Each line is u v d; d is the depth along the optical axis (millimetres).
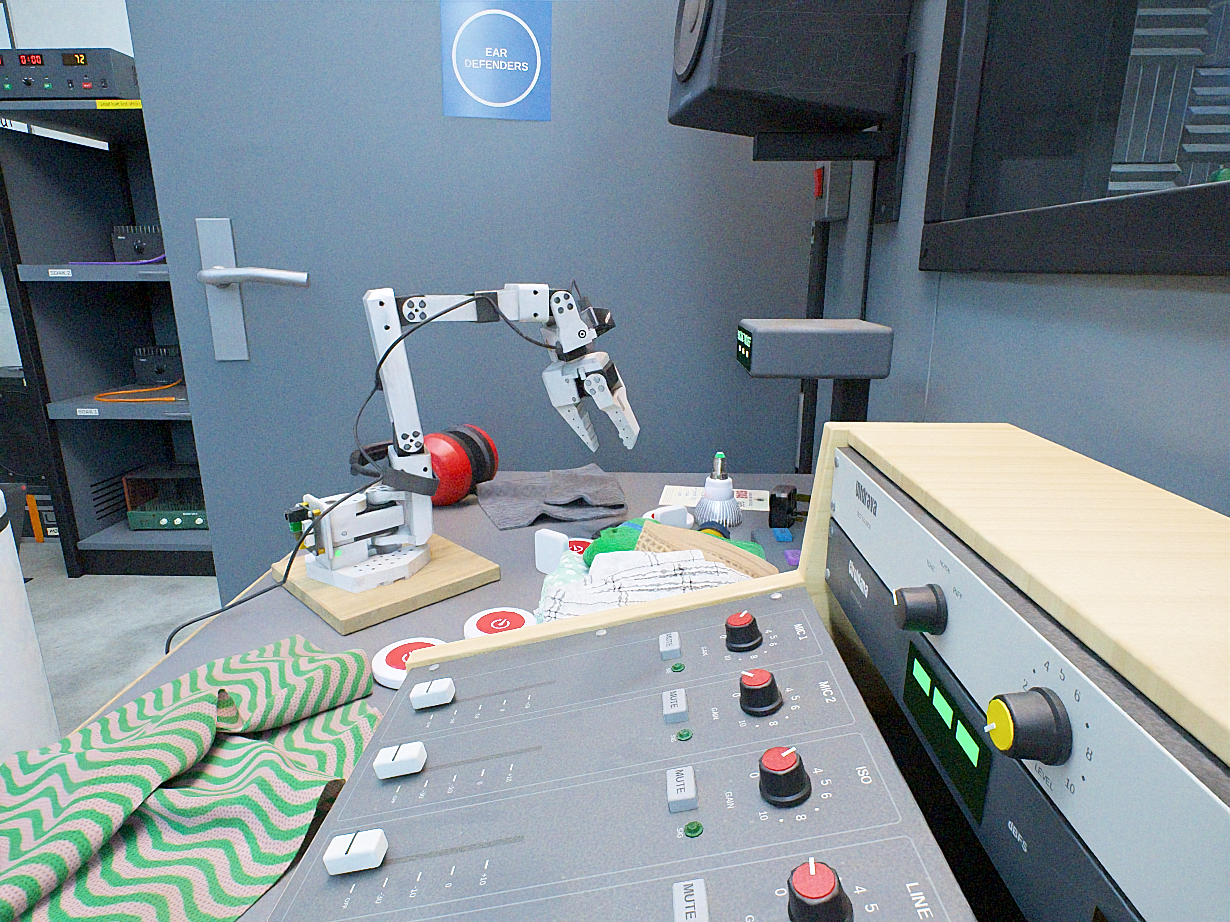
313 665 502
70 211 2469
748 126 777
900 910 234
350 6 954
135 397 2452
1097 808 186
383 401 1094
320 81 975
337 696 487
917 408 696
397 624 608
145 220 2763
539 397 1110
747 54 656
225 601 1161
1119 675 192
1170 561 237
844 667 366
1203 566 233
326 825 348
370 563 656
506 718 398
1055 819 204
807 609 430
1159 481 372
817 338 606
